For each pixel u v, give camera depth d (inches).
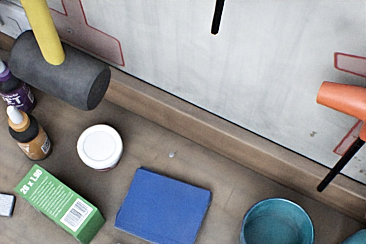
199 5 17.76
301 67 17.92
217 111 24.30
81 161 31.75
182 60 21.71
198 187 29.88
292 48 17.25
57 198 28.11
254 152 28.15
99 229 30.37
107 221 30.60
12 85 29.63
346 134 20.30
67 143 32.14
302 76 18.36
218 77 21.44
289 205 27.34
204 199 29.63
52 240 30.54
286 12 15.85
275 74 19.11
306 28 16.03
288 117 21.42
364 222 28.99
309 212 29.84
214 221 30.12
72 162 31.78
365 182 23.06
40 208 28.02
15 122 27.77
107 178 31.33
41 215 31.00
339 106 15.91
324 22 15.39
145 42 21.97
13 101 30.97
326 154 22.59
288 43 17.12
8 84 29.53
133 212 29.74
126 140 31.90
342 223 29.53
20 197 31.41
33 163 31.95
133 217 29.65
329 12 14.93
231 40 18.62
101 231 30.46
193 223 29.30
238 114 23.47
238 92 21.69
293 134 22.50
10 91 29.88
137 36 21.87
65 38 25.77
